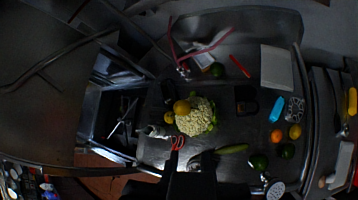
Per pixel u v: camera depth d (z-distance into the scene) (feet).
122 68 2.837
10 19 0.494
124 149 3.578
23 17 0.678
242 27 1.628
